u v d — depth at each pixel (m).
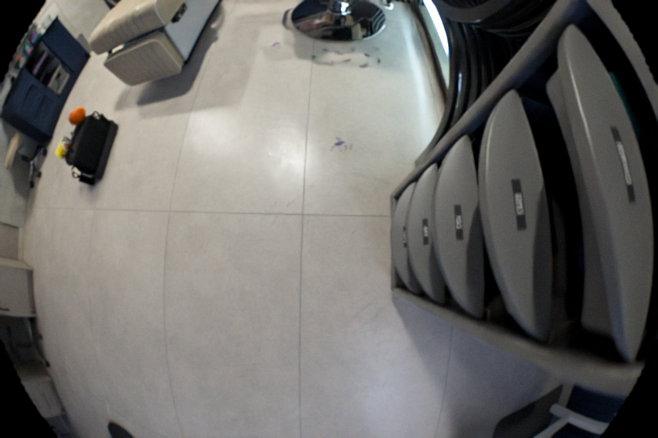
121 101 0.988
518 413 0.643
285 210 0.854
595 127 0.074
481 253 0.282
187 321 0.766
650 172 0.096
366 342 0.759
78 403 0.575
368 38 1.032
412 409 0.696
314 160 0.893
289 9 1.101
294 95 0.956
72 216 0.847
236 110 0.943
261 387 0.720
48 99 0.798
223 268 0.810
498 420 0.651
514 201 0.183
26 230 0.819
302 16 1.053
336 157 0.895
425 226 0.422
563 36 0.087
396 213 0.558
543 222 0.168
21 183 0.764
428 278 0.402
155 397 0.680
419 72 0.992
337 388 0.722
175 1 0.629
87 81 1.071
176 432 0.642
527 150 0.184
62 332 0.697
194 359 0.734
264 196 0.865
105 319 0.746
